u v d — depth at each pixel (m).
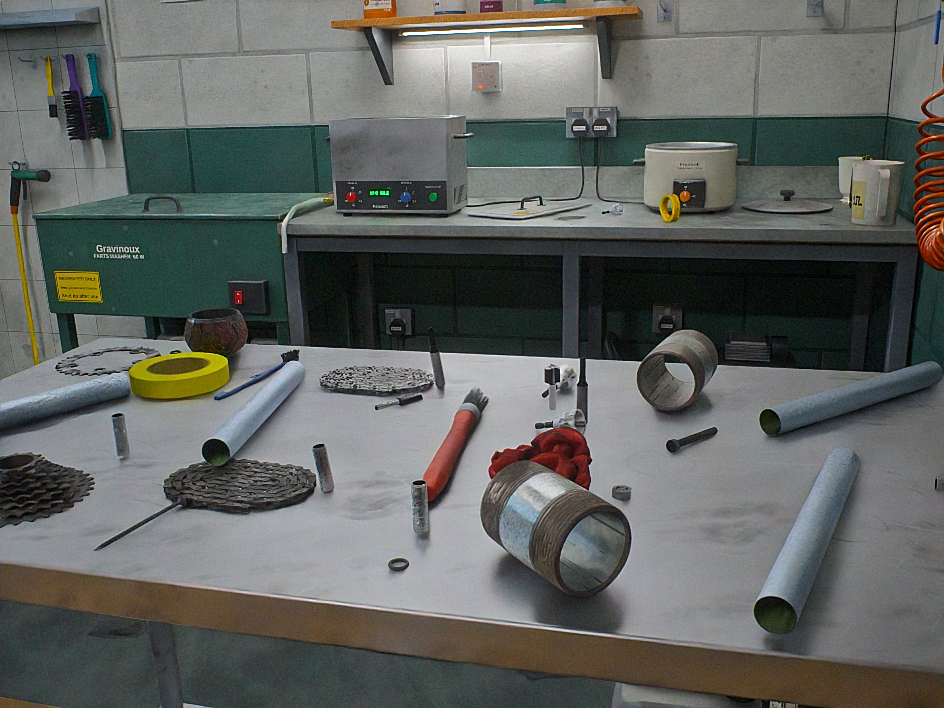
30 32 3.004
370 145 2.344
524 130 2.708
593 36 2.584
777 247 2.070
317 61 2.802
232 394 1.130
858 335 2.577
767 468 0.873
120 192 3.092
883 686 0.578
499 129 2.725
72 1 2.936
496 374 1.184
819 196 2.539
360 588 0.682
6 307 3.347
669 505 0.802
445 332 2.953
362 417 1.041
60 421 1.054
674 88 2.569
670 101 2.582
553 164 2.715
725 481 0.847
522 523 0.665
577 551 0.703
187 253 2.490
